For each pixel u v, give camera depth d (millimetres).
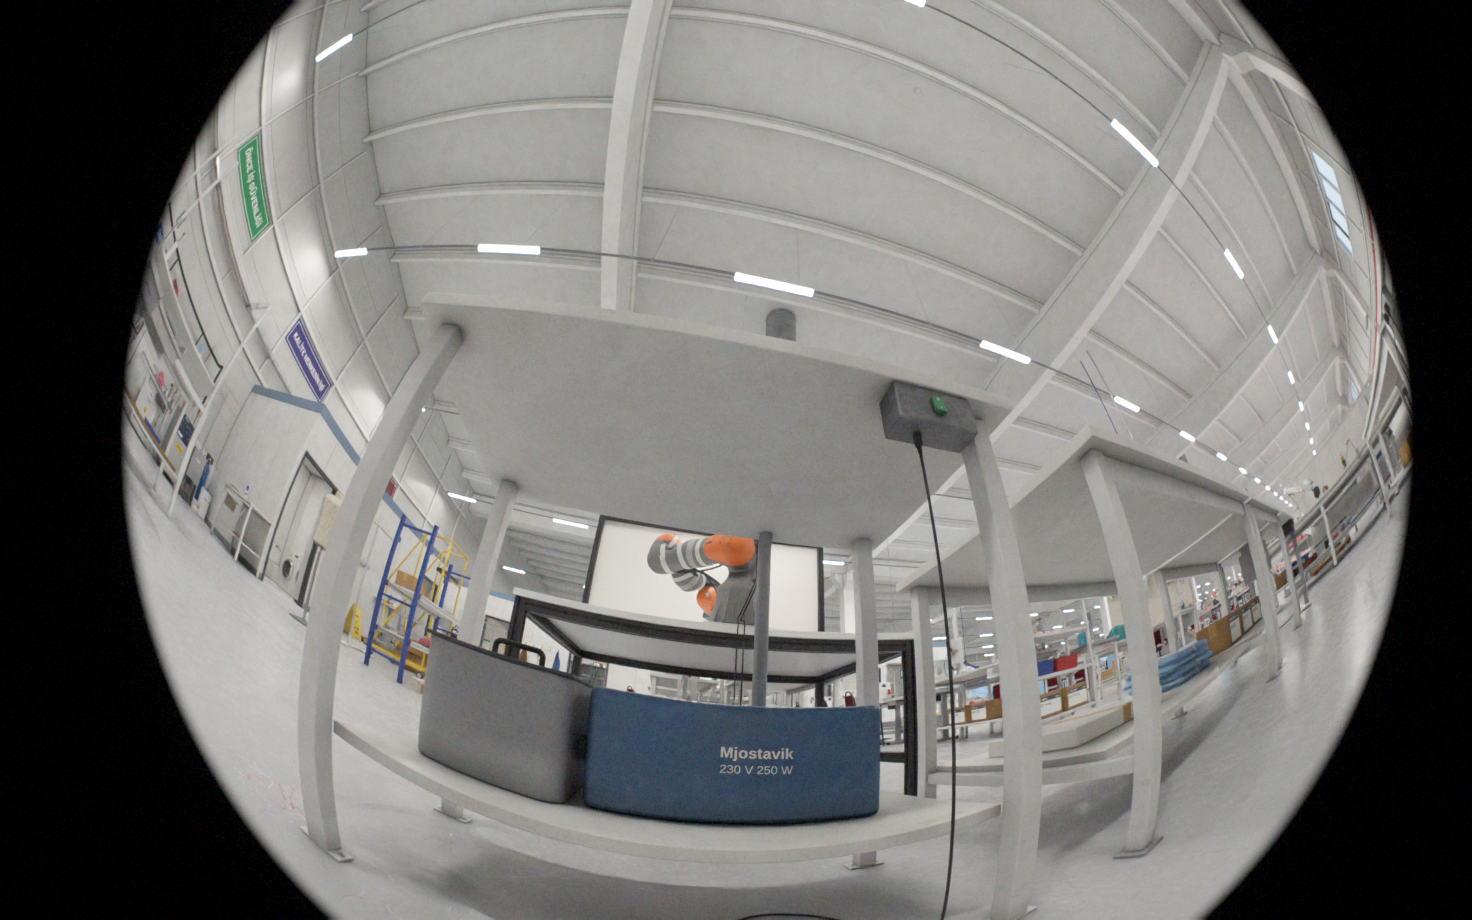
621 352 605
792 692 3786
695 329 588
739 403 687
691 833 338
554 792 346
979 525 602
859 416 702
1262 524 1155
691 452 796
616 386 662
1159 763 290
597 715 443
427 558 2816
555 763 371
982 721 3671
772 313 9386
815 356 612
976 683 4684
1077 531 934
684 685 2513
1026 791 330
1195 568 1454
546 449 807
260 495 2641
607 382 655
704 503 945
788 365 620
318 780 125
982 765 716
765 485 876
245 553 2095
